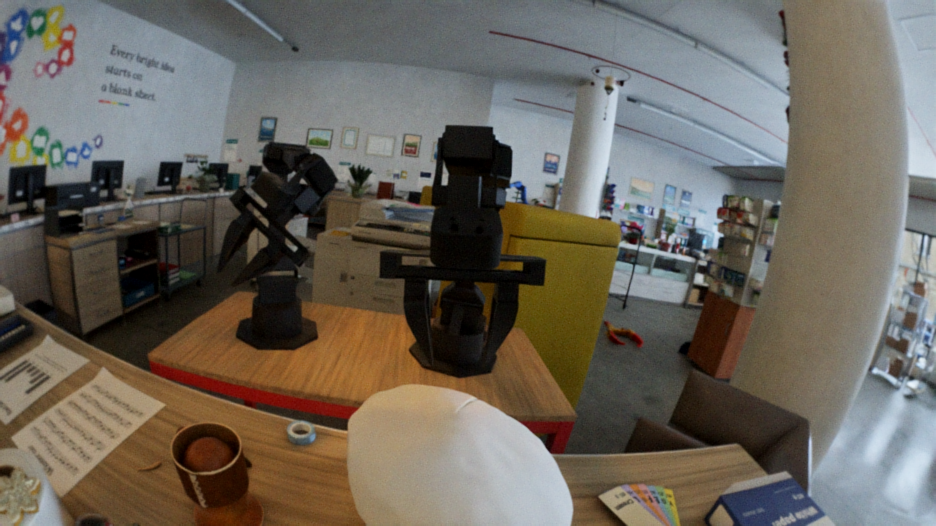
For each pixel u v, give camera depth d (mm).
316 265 2577
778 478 414
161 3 3251
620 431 2124
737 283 2768
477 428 322
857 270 1029
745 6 2403
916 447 1271
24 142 1962
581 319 1873
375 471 271
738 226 2740
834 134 1061
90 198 1808
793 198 1405
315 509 387
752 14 2472
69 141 2977
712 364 3032
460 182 296
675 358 3522
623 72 5722
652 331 4370
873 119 839
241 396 591
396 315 1065
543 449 378
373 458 282
